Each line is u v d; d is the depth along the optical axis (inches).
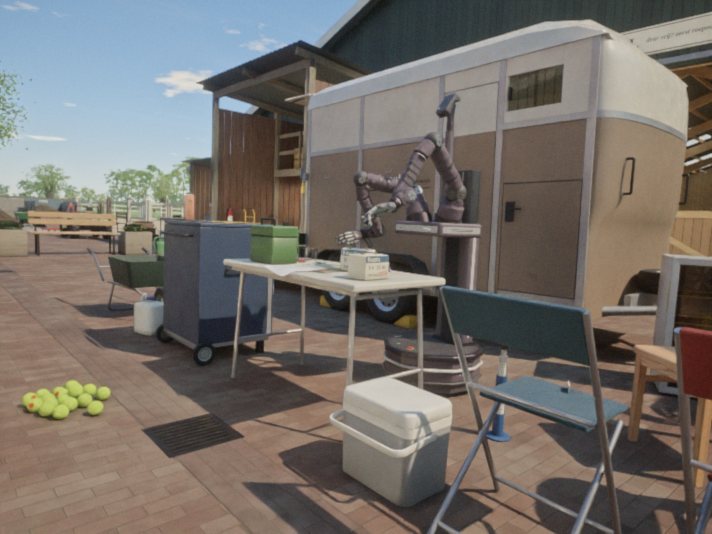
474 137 167.30
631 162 142.57
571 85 142.44
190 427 91.55
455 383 111.38
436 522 62.62
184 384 113.66
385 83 198.52
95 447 81.95
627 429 99.71
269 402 105.16
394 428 68.77
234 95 556.34
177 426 91.28
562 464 83.63
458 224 110.79
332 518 65.52
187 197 140.56
